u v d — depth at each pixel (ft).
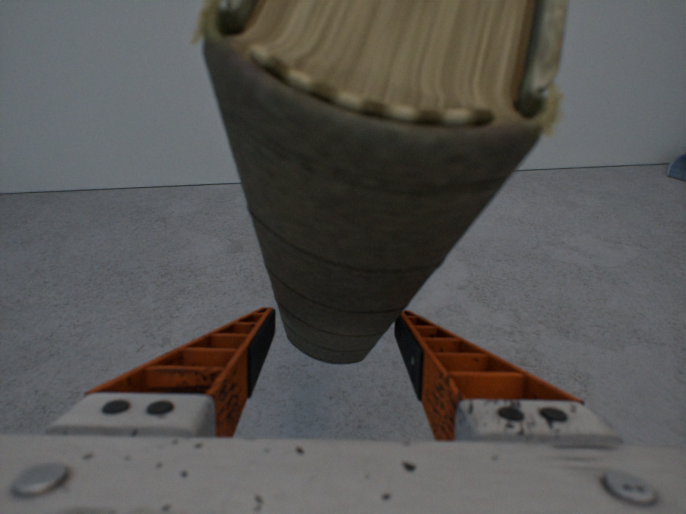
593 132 2.200
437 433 0.330
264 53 0.174
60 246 1.568
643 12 1.923
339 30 0.191
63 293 1.338
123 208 1.828
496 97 0.183
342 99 0.169
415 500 0.172
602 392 1.044
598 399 1.027
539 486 0.182
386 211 0.211
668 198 1.986
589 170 2.267
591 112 2.140
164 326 1.219
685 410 1.004
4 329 1.200
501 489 0.180
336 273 0.309
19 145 1.837
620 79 2.072
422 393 0.387
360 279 0.311
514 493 0.177
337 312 0.412
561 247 1.609
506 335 1.207
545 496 0.176
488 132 0.165
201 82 1.811
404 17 0.196
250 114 0.183
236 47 0.184
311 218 0.240
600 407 1.007
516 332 1.218
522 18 0.201
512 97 0.184
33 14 1.606
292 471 0.188
